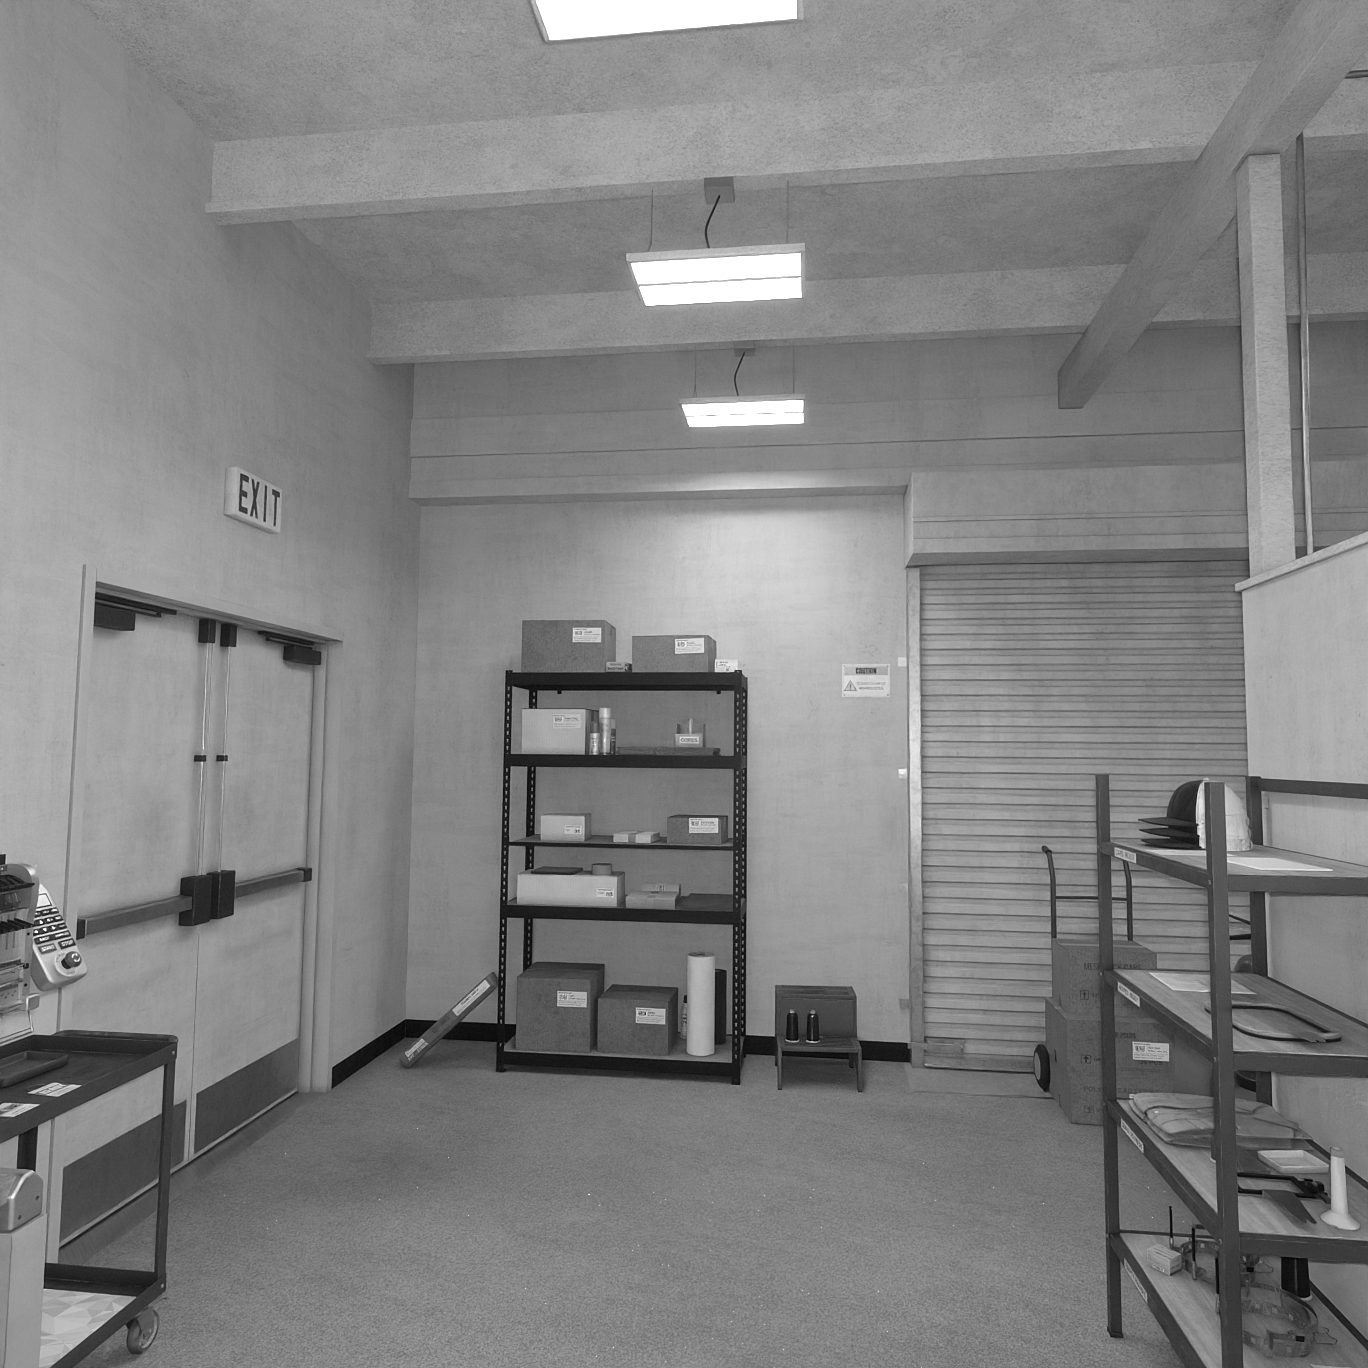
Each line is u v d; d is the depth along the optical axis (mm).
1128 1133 2494
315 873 4505
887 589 5166
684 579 5314
